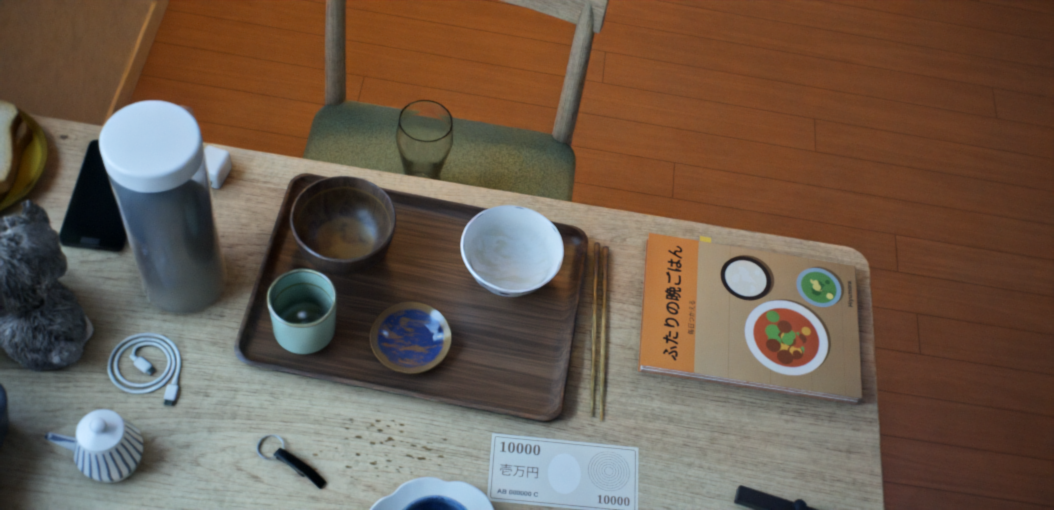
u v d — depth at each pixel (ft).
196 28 7.899
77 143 4.532
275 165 4.606
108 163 3.514
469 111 7.844
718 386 4.351
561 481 4.060
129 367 4.065
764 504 4.076
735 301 4.502
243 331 4.139
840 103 8.360
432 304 4.350
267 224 4.455
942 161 8.198
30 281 3.719
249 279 4.317
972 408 7.145
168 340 4.127
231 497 3.869
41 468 3.832
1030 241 7.919
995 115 8.512
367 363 4.182
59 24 6.208
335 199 4.409
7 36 5.596
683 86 8.236
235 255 4.363
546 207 4.681
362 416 4.088
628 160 7.809
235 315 4.230
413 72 7.958
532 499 4.010
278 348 4.165
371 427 4.071
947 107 8.487
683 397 4.306
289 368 4.083
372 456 4.014
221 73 7.722
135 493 3.831
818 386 4.350
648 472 4.126
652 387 4.310
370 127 5.822
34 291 3.745
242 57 7.820
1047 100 8.670
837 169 8.023
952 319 7.481
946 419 7.077
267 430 4.011
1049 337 7.512
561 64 8.186
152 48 7.754
